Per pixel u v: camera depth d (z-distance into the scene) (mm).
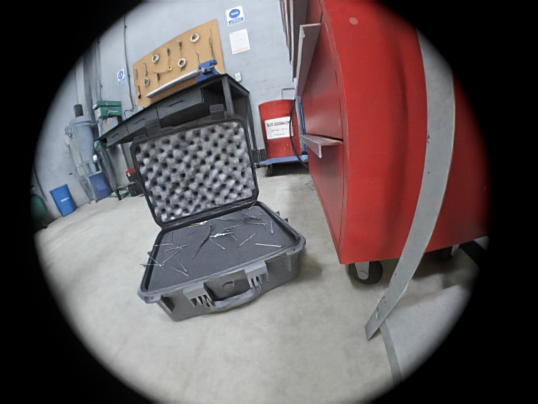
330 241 522
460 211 183
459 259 268
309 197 890
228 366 215
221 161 547
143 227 858
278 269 366
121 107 1873
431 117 90
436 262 302
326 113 282
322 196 477
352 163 202
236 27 1255
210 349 249
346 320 266
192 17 1218
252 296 331
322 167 426
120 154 2247
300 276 413
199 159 515
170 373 191
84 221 1208
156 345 246
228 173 560
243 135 543
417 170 182
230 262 345
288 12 276
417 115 152
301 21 236
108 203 1766
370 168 199
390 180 199
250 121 1664
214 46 1370
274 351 238
